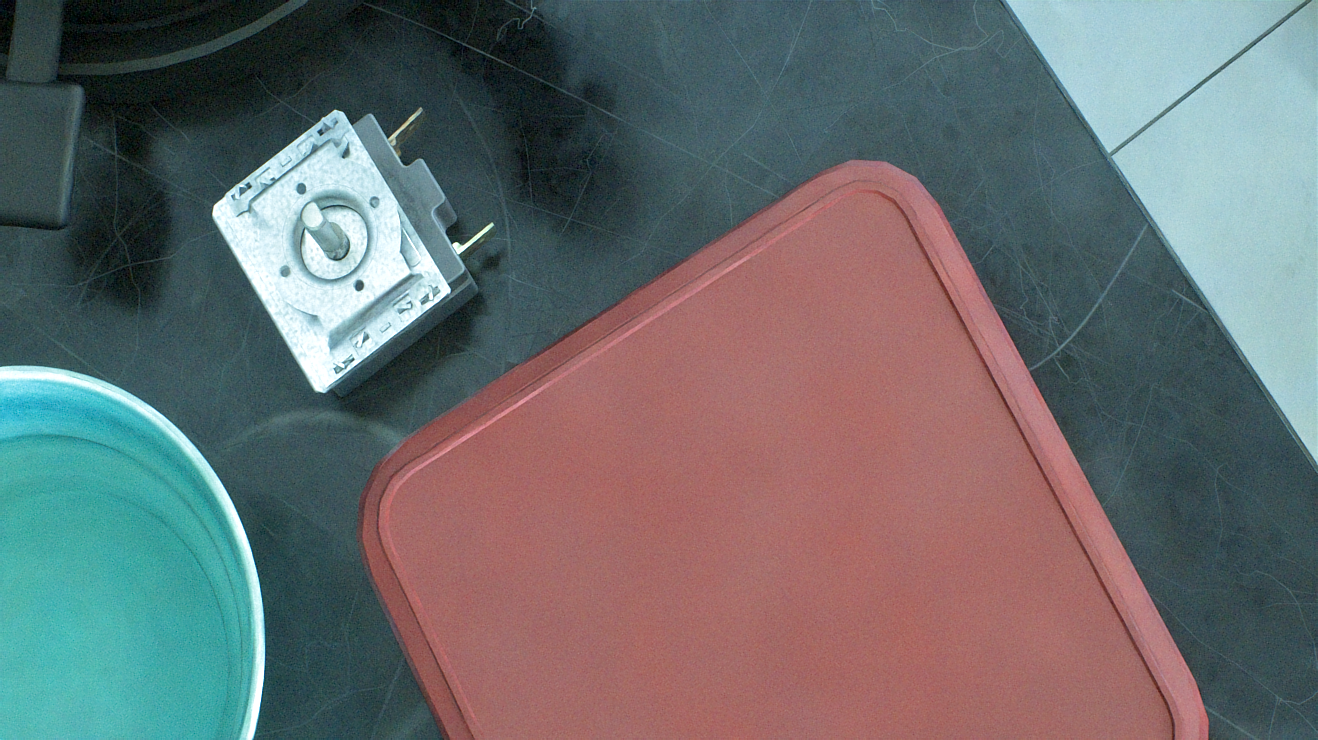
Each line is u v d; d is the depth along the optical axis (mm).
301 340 575
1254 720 565
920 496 494
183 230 605
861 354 499
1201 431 577
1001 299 586
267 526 591
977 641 488
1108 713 484
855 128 595
